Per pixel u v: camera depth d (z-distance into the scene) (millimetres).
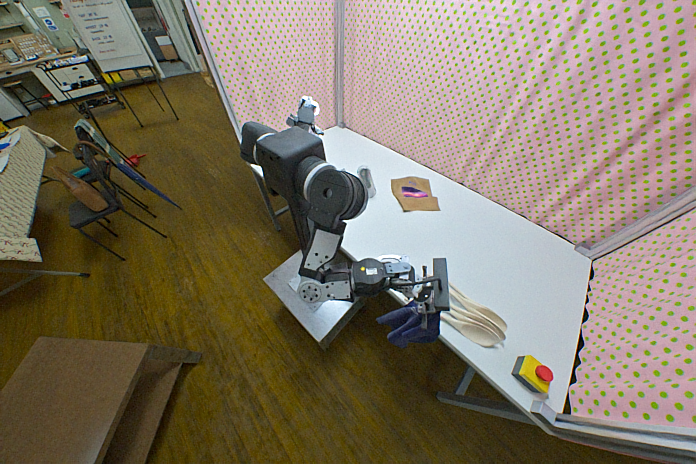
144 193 2073
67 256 1546
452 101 935
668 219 586
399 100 1121
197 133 2986
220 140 2851
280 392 1070
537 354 584
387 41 983
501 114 825
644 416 354
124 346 807
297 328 1286
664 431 279
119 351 794
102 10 2213
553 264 798
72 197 2010
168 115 3438
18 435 591
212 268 1536
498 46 705
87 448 598
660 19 429
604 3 482
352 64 1205
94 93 4129
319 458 910
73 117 3443
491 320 598
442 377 1137
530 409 497
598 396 450
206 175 2300
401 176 1151
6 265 1461
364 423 1000
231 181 2238
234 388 1070
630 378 424
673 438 269
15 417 621
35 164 1496
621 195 682
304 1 919
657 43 454
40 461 560
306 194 393
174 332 1234
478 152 977
